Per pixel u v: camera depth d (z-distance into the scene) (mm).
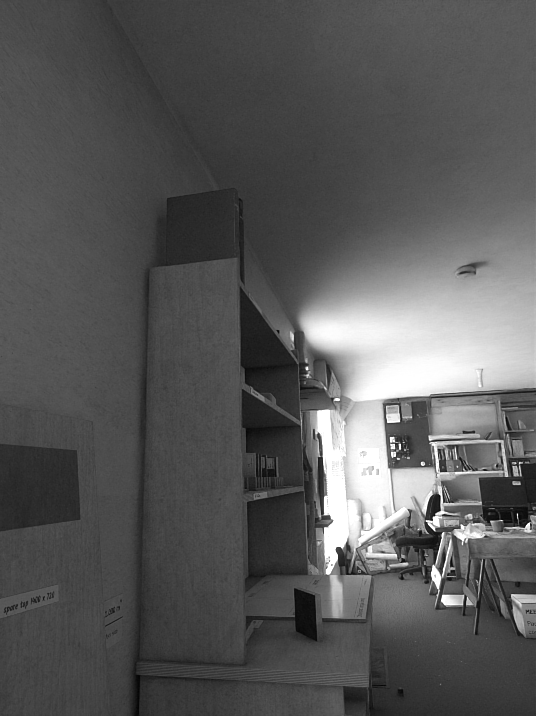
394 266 2772
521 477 4938
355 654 1071
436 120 1637
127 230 1214
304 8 1233
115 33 1234
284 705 994
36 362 845
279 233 2360
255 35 1303
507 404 7193
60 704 729
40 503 773
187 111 1564
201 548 1099
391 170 1898
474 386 6700
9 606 671
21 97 861
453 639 3930
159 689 1053
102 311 1069
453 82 1480
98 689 821
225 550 1087
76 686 770
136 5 1212
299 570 1940
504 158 1846
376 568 6712
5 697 636
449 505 6738
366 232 2375
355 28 1292
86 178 1048
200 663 1045
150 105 1415
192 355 1206
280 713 993
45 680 709
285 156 1797
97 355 1036
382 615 4663
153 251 1356
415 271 2848
